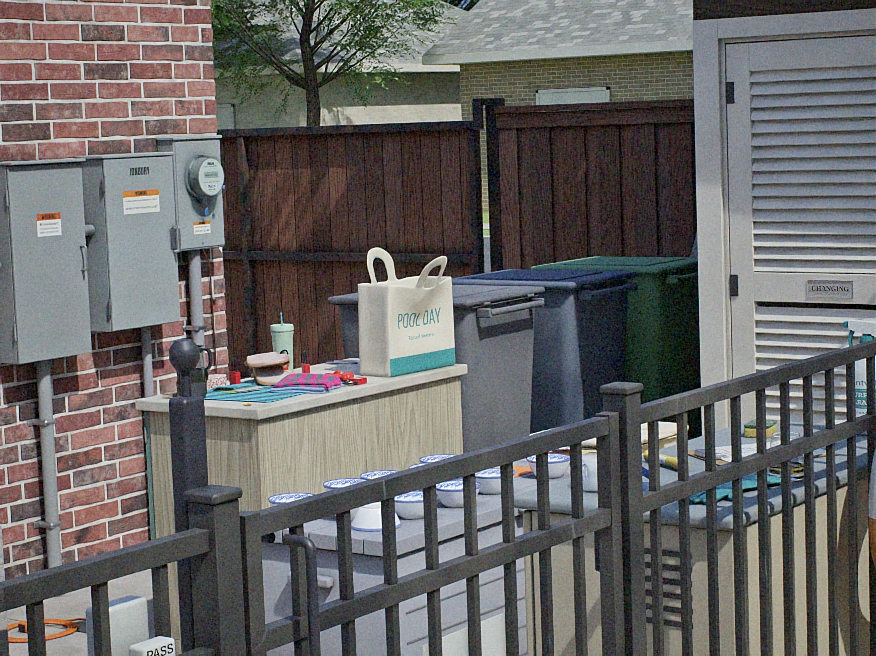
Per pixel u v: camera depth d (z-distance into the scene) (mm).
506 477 3212
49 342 7356
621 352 9145
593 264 9617
